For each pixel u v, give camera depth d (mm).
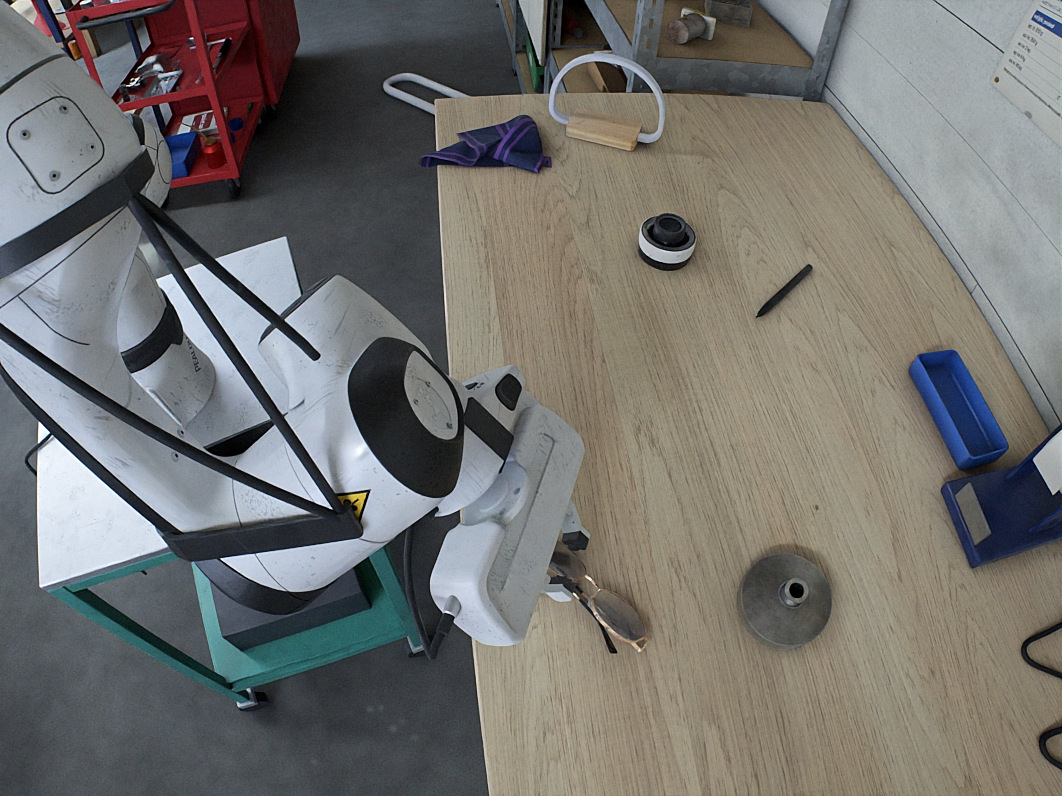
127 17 1520
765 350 739
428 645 430
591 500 621
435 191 2319
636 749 483
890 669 516
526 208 874
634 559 586
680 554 589
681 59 1073
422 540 1535
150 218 239
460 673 1348
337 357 361
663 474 639
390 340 391
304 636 1170
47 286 224
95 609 700
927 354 708
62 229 214
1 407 1695
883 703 497
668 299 781
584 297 778
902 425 681
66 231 216
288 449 338
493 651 532
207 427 760
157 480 318
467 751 1245
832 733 484
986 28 686
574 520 565
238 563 345
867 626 543
